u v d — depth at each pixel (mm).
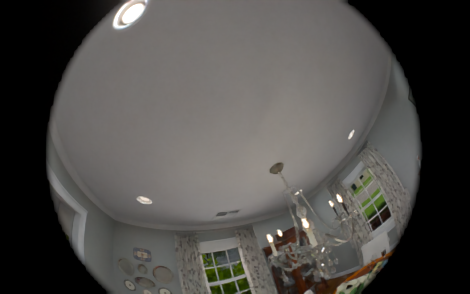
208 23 188
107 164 400
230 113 446
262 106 455
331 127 684
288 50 290
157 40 178
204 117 429
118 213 874
